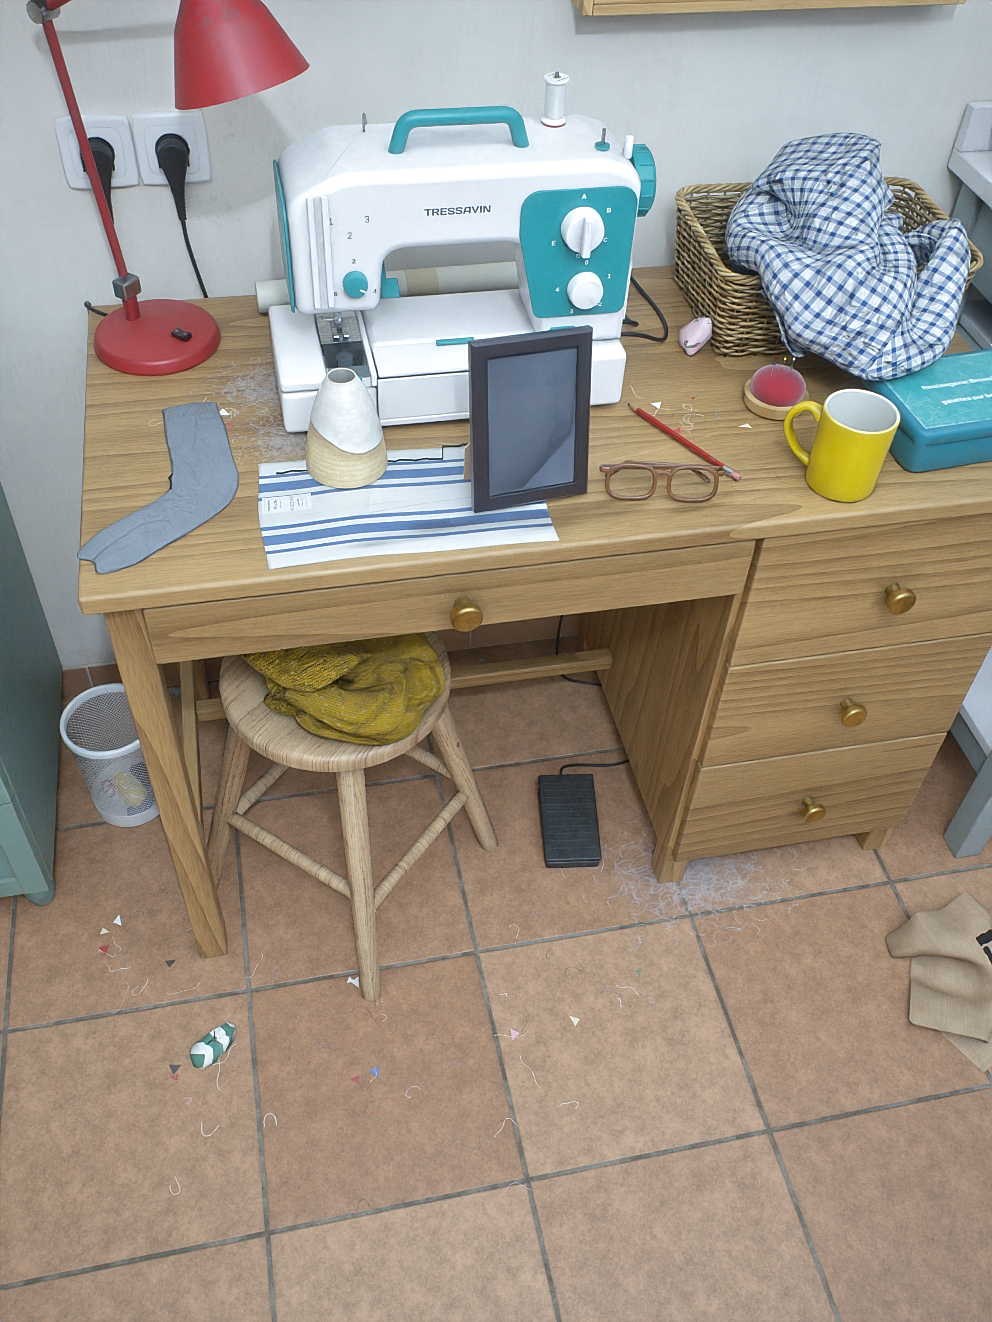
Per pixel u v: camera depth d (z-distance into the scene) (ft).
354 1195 4.883
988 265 5.308
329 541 3.952
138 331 4.637
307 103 4.594
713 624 4.742
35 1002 5.403
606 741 6.592
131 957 5.576
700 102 4.917
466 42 4.552
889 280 4.285
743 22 4.715
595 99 4.817
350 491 4.135
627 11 4.417
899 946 5.700
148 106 4.481
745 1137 5.112
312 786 6.299
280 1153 4.987
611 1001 5.522
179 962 5.569
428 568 3.933
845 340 4.307
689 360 4.795
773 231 4.571
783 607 4.501
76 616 6.249
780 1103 5.221
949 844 6.179
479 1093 5.197
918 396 4.343
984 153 5.259
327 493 4.121
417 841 5.445
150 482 4.129
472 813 5.778
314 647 4.555
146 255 4.902
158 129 4.521
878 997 5.591
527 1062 5.303
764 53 4.823
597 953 5.690
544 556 4.005
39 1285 4.606
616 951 5.701
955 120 5.218
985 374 4.462
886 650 4.834
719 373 4.739
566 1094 5.210
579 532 4.039
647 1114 5.164
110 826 6.074
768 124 5.050
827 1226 4.875
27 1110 5.067
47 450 5.479
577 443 4.038
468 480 4.205
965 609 4.745
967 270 4.492
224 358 4.670
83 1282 4.620
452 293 4.994
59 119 4.428
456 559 3.933
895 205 5.209
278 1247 4.735
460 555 3.937
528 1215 4.857
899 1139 5.133
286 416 4.243
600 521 4.083
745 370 4.762
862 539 4.314
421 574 3.947
